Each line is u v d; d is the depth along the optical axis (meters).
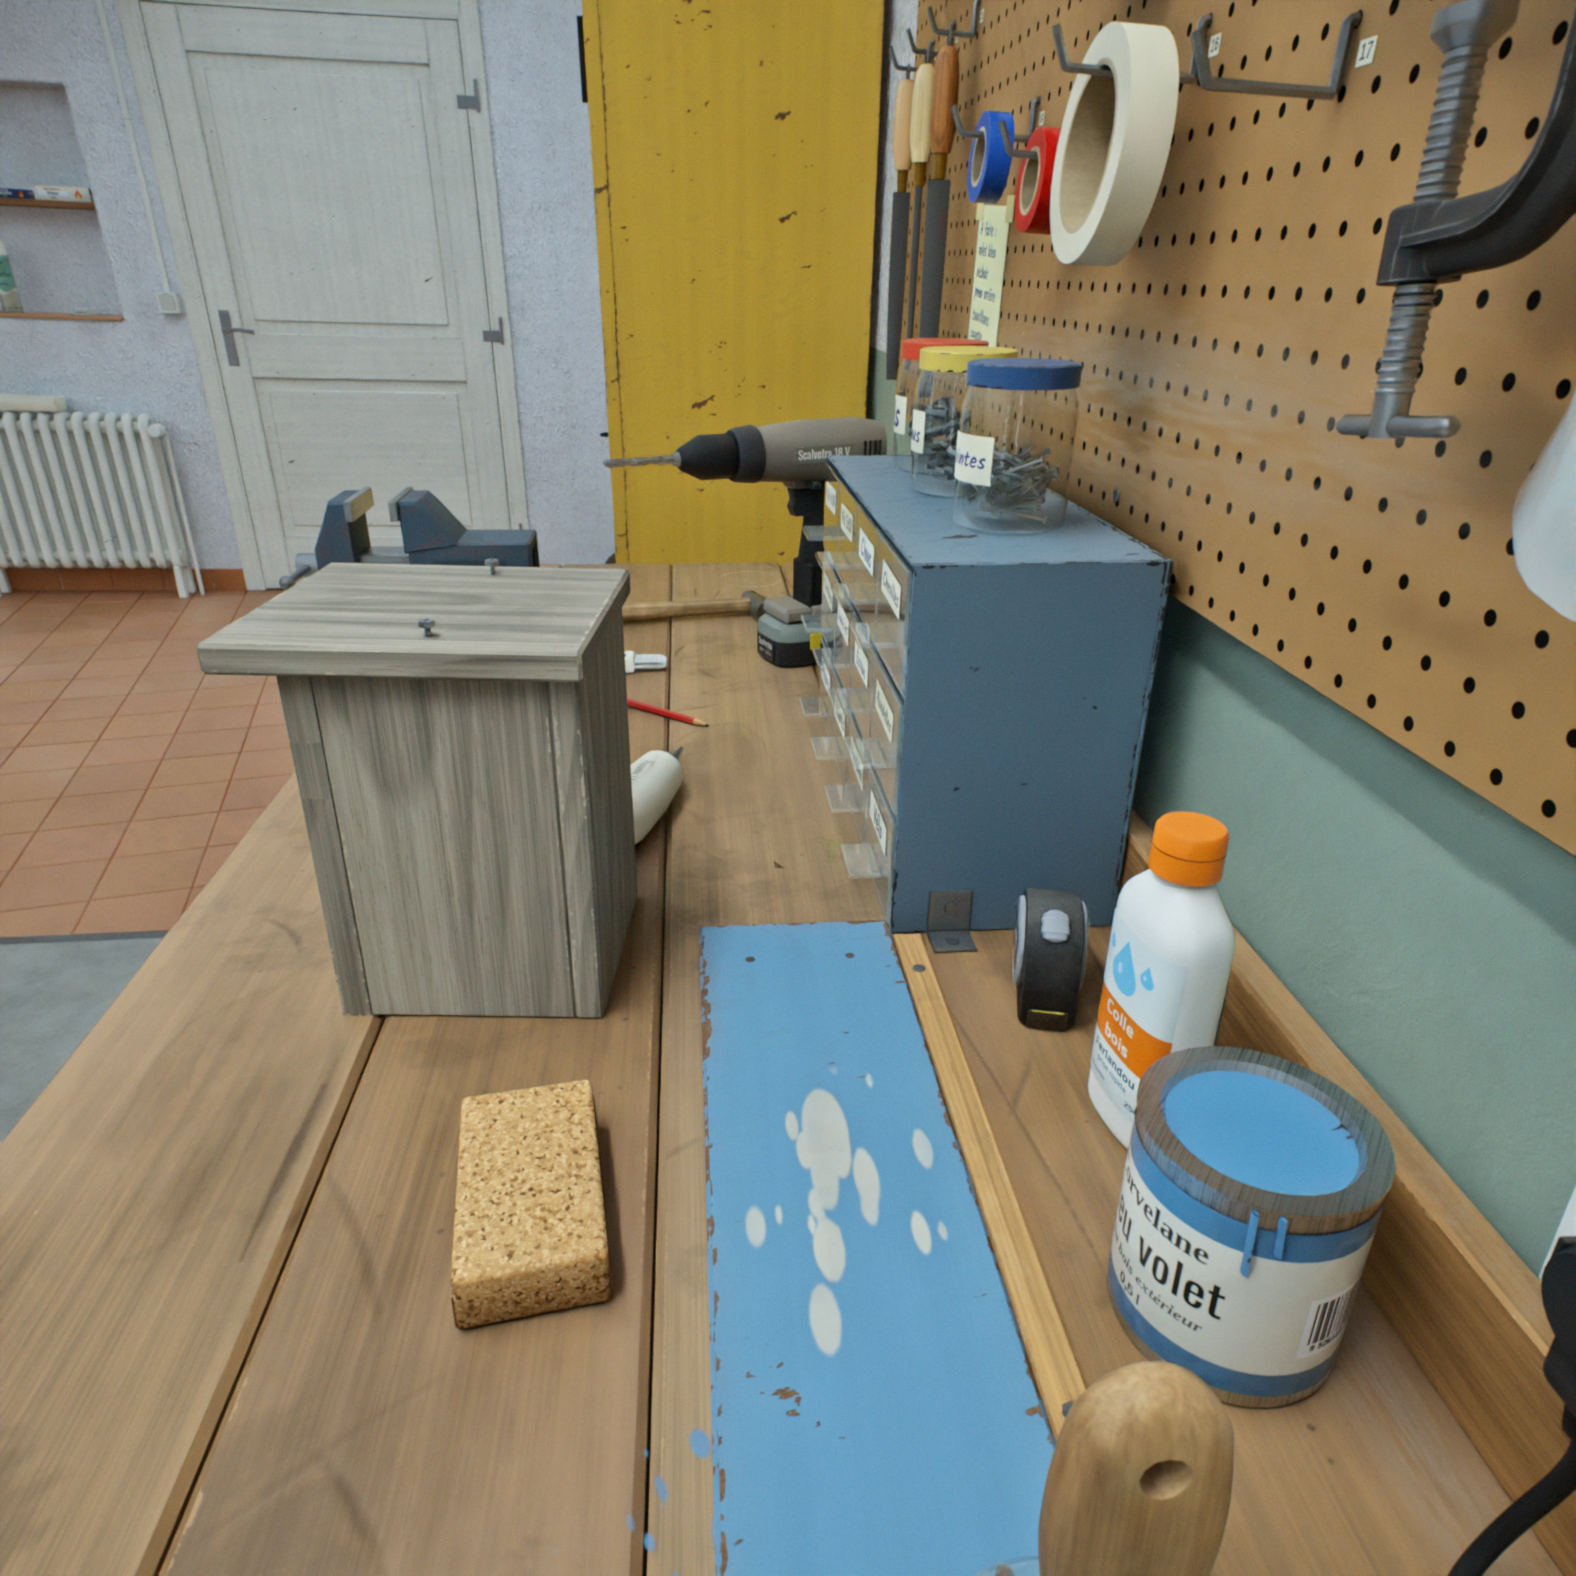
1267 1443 0.412
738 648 1.258
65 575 4.679
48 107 4.158
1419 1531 0.387
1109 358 0.736
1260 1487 0.398
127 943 2.300
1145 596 0.632
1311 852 0.557
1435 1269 0.428
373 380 4.466
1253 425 0.554
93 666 3.846
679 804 0.887
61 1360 0.438
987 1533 0.359
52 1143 0.542
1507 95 0.388
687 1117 0.560
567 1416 0.416
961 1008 0.646
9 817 2.810
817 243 1.666
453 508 4.696
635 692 1.123
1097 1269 0.480
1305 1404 0.426
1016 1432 0.390
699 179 1.618
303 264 4.267
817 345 1.727
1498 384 0.391
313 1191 0.521
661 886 0.775
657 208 1.629
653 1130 0.555
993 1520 0.363
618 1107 0.566
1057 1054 0.609
